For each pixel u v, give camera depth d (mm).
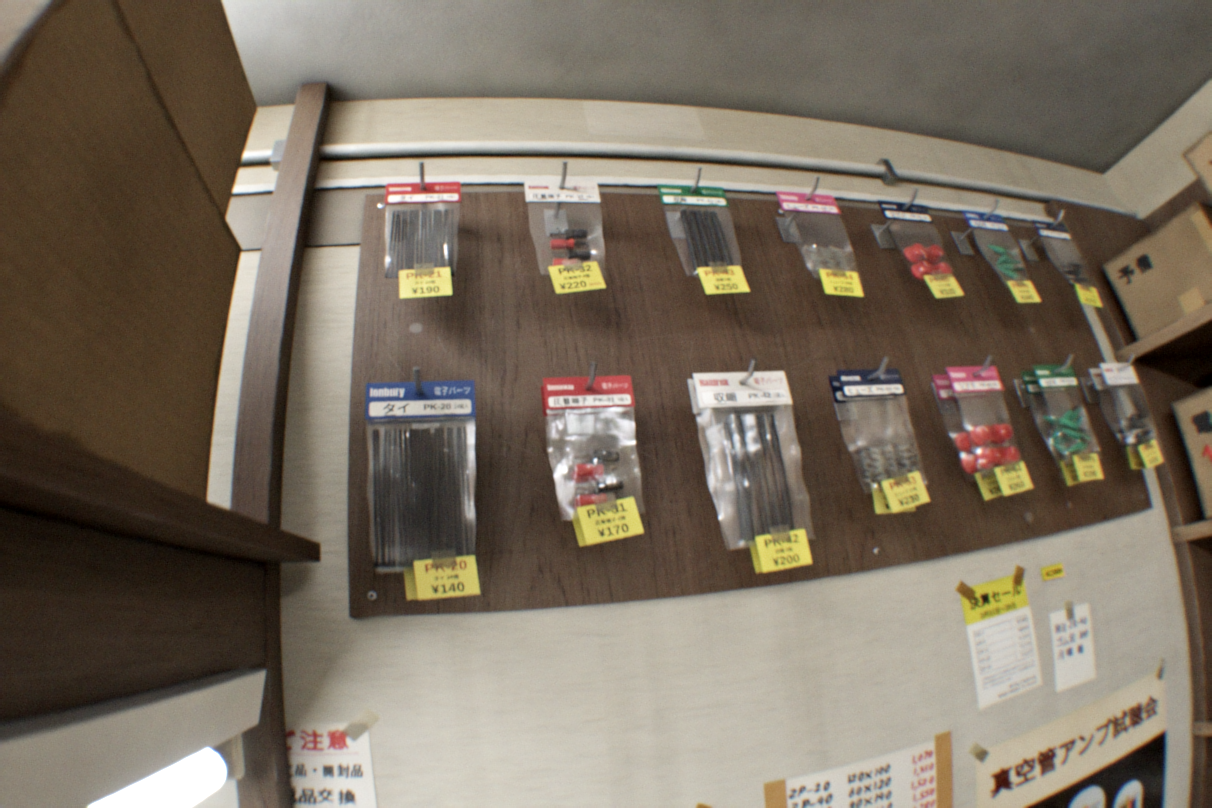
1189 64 581
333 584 503
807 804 449
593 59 705
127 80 203
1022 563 563
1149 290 641
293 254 587
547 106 765
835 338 643
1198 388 674
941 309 680
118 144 205
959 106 768
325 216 654
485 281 629
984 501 580
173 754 240
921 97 757
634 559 527
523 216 669
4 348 146
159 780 248
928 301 682
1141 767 456
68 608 205
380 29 631
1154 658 520
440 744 455
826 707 491
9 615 167
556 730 469
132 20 205
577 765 457
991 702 495
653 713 481
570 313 623
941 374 640
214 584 360
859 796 453
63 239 175
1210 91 605
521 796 441
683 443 576
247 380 528
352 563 503
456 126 734
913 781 460
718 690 493
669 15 637
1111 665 516
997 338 673
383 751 447
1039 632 531
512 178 691
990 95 737
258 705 365
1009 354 665
